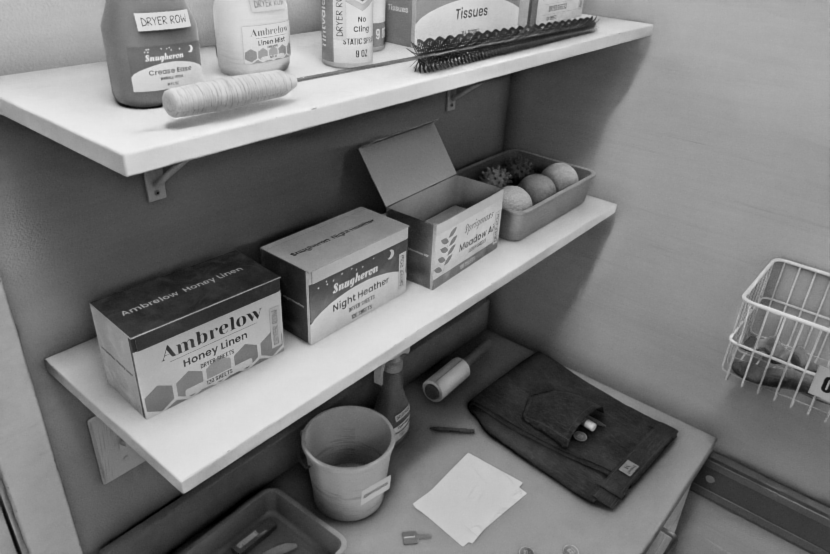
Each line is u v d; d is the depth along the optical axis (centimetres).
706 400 132.0
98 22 70.2
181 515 101.3
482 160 126.3
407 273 97.3
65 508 86.6
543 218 113.5
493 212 102.8
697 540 145.2
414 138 102.5
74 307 79.2
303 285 79.3
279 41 68.1
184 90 51.6
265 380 76.6
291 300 82.1
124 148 48.5
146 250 84.0
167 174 77.9
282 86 58.0
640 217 127.4
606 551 106.1
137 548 96.7
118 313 68.5
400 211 98.0
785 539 129.3
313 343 82.9
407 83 68.7
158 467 65.6
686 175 118.9
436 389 133.4
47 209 72.8
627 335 138.5
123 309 69.2
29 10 64.9
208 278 75.4
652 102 118.3
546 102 131.7
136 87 55.6
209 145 52.7
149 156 49.0
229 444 67.5
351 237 85.9
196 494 102.5
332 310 83.6
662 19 112.4
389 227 88.9
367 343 83.7
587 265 138.8
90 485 89.9
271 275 76.6
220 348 73.9
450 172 106.5
